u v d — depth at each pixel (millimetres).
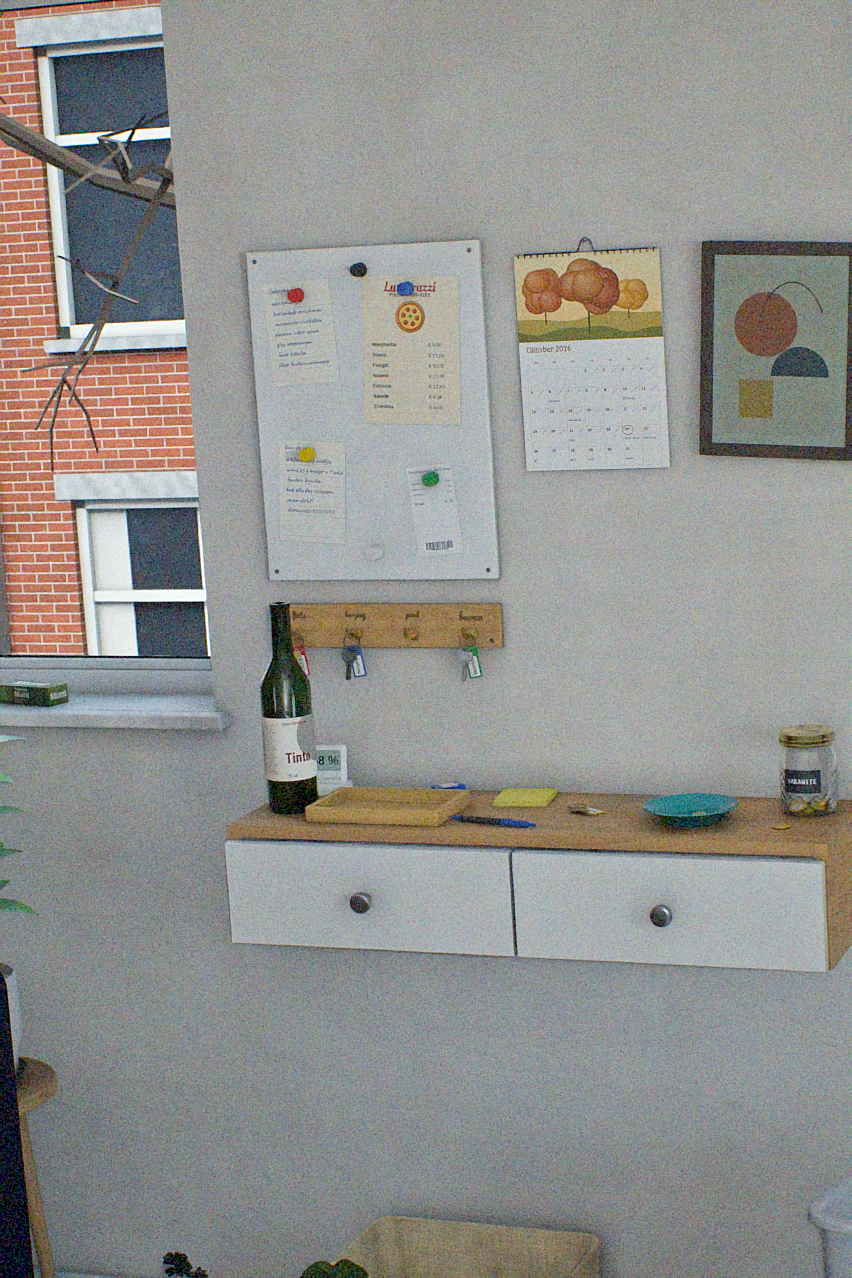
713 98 3586
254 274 3867
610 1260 3950
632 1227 3927
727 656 3717
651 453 3700
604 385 3707
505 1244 3976
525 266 3719
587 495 3752
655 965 3840
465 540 3819
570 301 3704
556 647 3809
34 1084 4065
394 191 3777
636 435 3703
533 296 3723
